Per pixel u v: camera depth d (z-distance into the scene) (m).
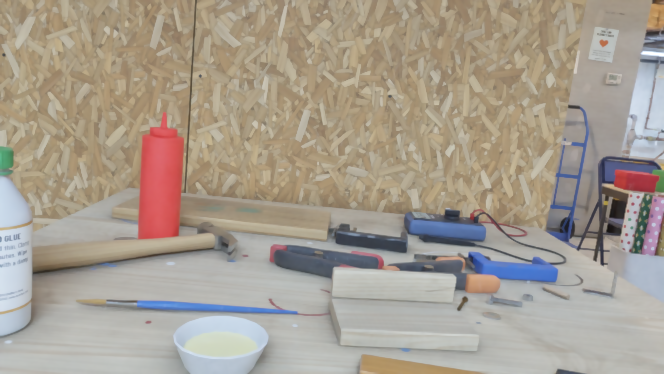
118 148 1.139
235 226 0.869
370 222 1.041
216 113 1.130
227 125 1.135
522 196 1.173
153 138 0.696
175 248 0.714
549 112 1.143
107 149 1.139
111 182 1.151
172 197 0.719
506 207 1.177
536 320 0.625
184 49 1.107
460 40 1.114
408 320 0.540
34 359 0.430
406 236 0.871
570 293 0.737
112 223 0.844
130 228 0.827
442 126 1.143
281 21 1.101
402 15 1.103
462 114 1.140
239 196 1.161
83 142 1.136
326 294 0.636
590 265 0.895
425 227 0.967
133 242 0.677
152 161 0.701
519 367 0.503
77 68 1.109
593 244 4.669
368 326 0.515
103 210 0.919
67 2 1.087
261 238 0.847
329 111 1.134
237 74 1.117
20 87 1.114
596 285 0.787
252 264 0.717
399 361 0.464
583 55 4.627
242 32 1.103
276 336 0.513
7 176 0.455
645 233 2.271
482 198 1.172
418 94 1.131
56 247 0.616
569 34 1.116
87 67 1.109
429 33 1.110
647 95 8.879
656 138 8.746
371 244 0.851
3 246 0.444
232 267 0.697
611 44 4.613
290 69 1.117
